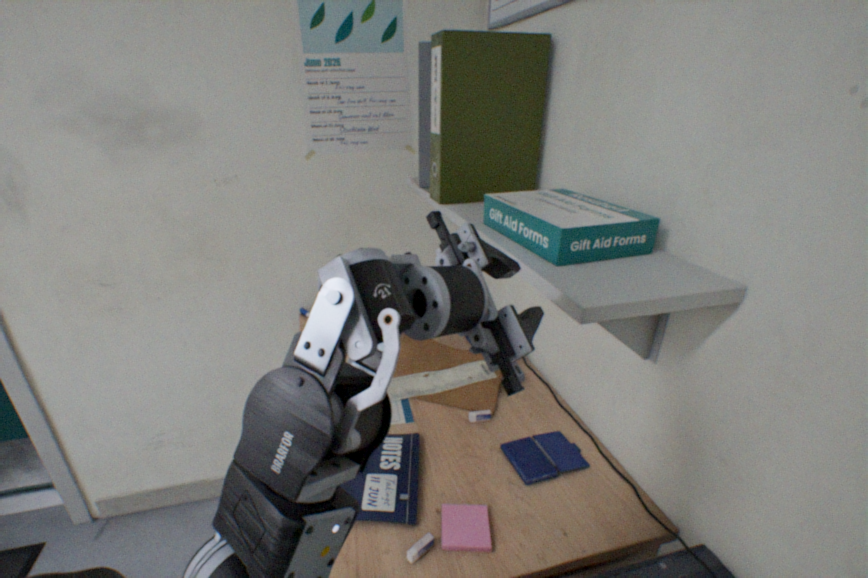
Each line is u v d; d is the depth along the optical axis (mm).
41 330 1229
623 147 723
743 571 587
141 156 1114
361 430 290
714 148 562
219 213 1219
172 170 1145
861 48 406
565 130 878
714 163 564
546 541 669
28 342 1234
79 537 1468
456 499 741
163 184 1154
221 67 1078
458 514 702
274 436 256
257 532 259
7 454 1559
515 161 947
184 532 1484
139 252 1209
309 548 263
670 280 554
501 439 871
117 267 1210
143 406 1403
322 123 1189
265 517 256
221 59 1071
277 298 1365
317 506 281
